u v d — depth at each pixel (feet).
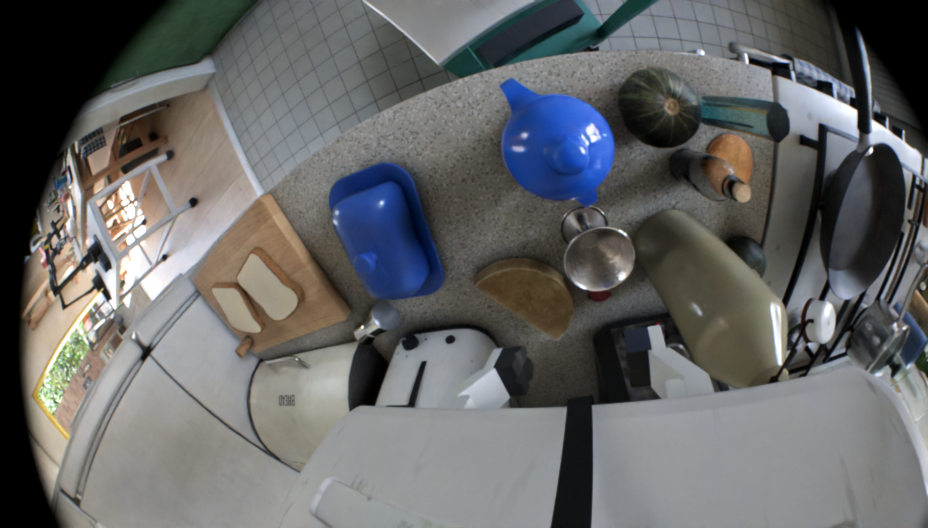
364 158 0.751
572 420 0.205
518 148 0.460
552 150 0.396
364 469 0.255
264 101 2.179
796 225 0.698
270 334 1.361
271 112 2.348
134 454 0.574
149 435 0.729
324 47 1.803
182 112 1.652
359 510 0.217
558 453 0.191
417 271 0.937
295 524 0.207
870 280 0.492
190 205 2.989
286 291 1.056
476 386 0.366
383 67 2.183
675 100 0.420
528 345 1.351
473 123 0.675
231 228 0.844
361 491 0.229
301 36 1.567
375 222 0.751
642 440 0.169
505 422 0.241
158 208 2.967
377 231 0.771
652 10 1.315
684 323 0.605
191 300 1.208
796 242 0.751
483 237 0.963
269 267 0.961
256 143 2.660
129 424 0.595
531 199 0.846
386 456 0.261
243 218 0.816
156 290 5.004
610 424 0.192
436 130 0.692
